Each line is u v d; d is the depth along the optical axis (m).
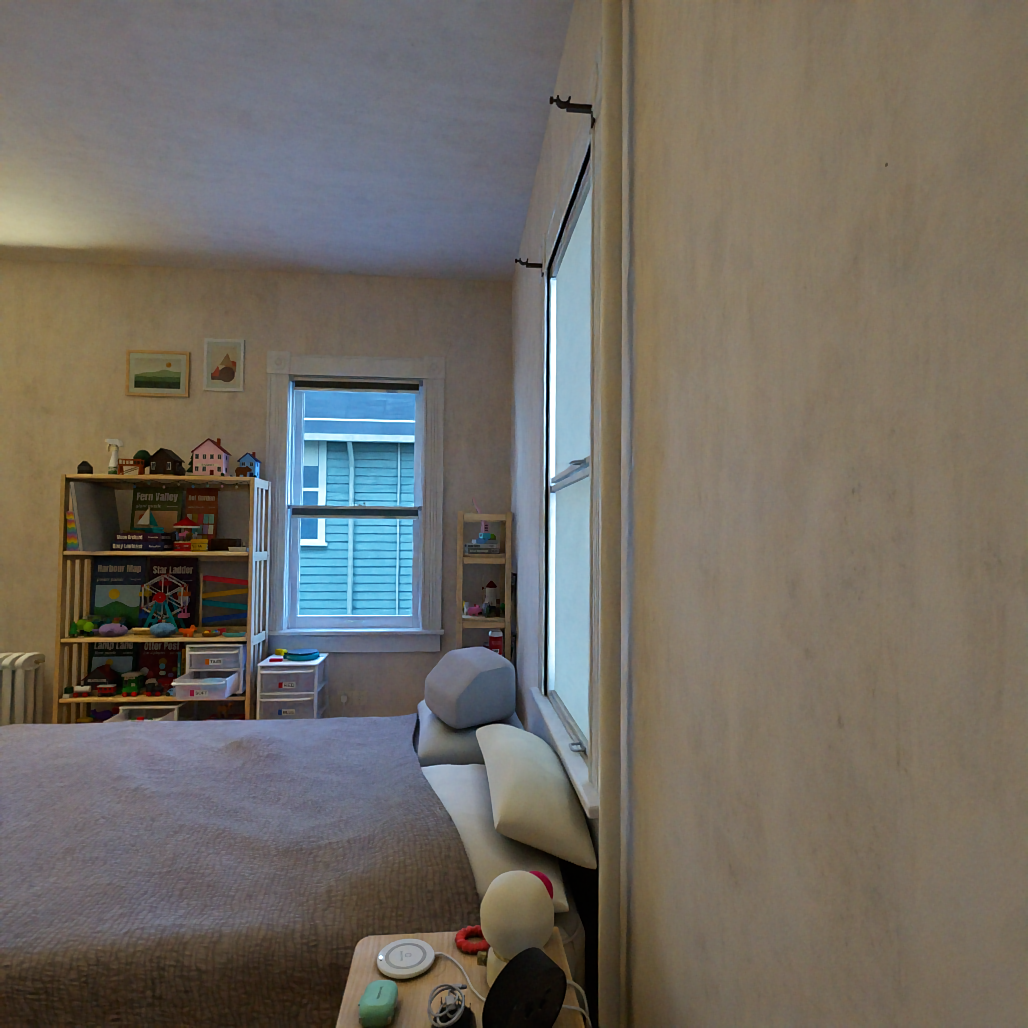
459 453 3.819
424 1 1.855
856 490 0.520
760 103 0.693
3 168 2.722
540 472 2.330
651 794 1.046
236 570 3.680
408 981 0.999
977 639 0.398
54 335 3.632
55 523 3.599
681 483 0.923
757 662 0.686
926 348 0.444
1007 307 0.379
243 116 2.371
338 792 1.773
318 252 3.503
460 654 2.220
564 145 1.990
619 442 1.188
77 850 1.505
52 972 1.124
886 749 0.480
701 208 0.859
